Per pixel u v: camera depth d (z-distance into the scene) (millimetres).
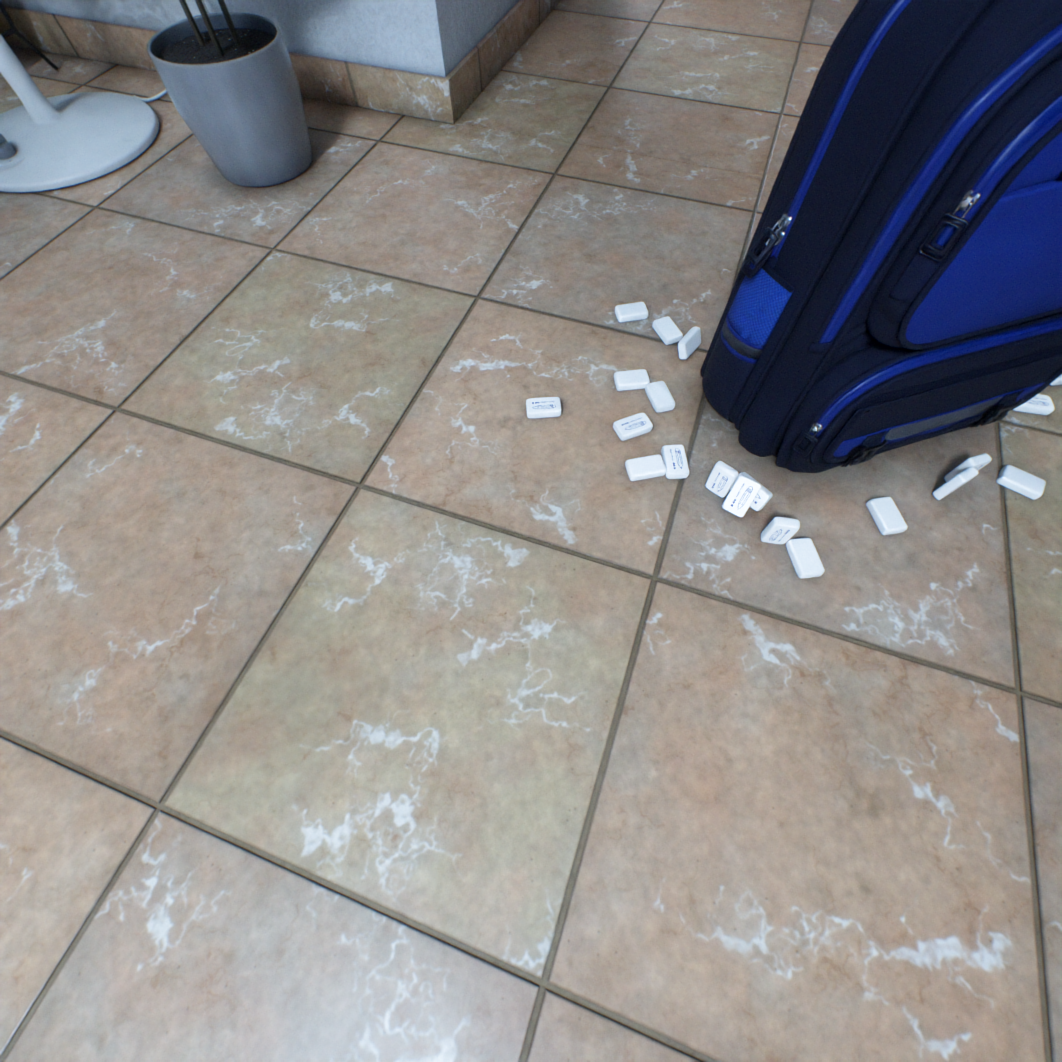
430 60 909
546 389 654
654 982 376
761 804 431
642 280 755
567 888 405
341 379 664
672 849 416
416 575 532
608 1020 367
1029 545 545
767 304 487
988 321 436
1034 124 298
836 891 402
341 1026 366
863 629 502
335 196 863
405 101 970
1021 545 545
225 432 623
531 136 953
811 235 429
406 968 381
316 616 511
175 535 556
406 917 397
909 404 494
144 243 803
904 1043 360
